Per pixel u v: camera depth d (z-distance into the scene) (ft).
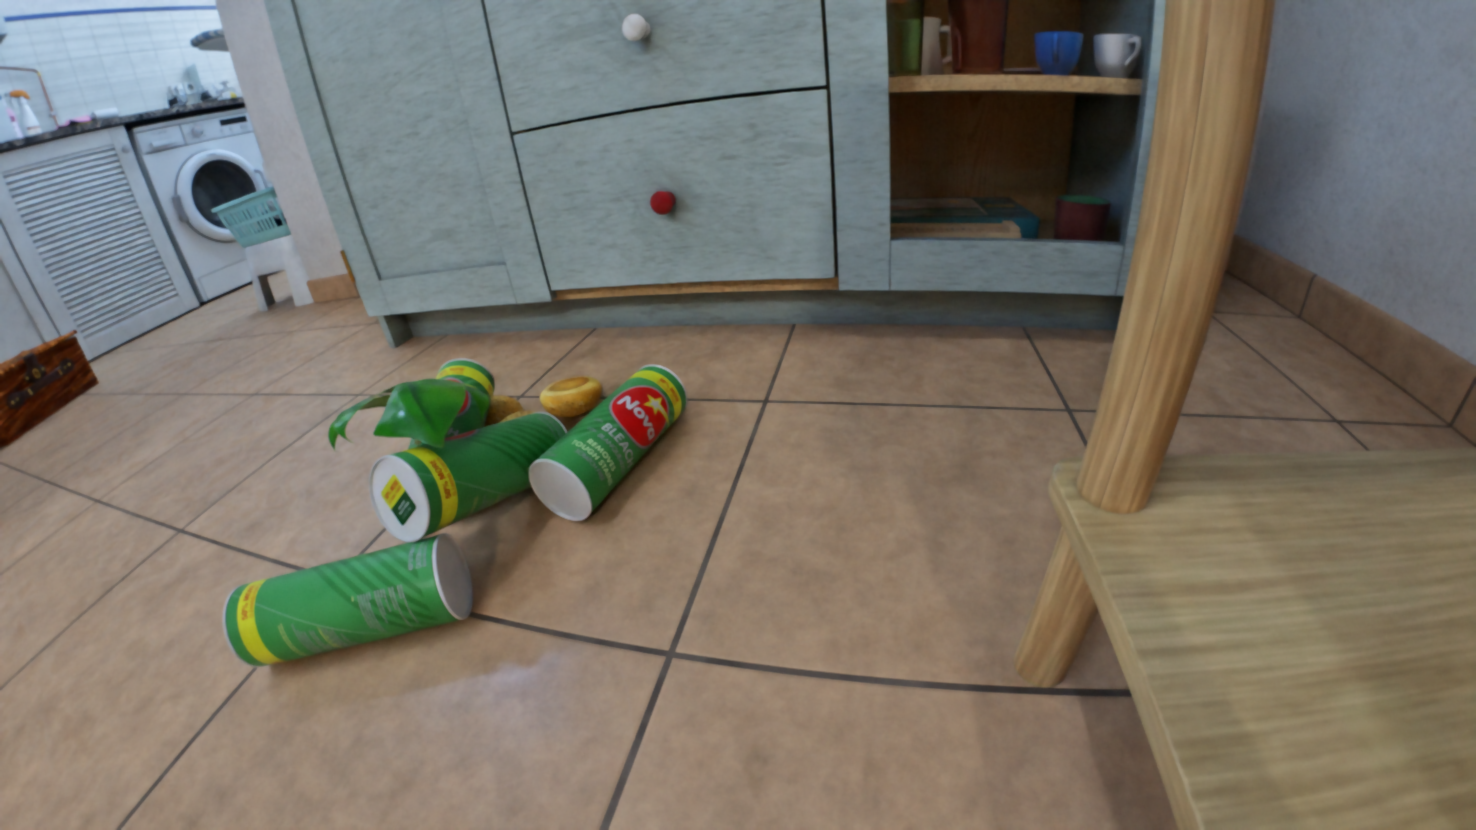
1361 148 1.667
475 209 2.382
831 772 0.857
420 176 2.338
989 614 1.095
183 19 6.330
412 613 1.099
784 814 0.804
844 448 1.683
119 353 4.928
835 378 2.081
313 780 0.862
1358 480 0.639
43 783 0.756
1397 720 0.353
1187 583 0.561
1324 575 0.519
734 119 1.924
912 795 0.802
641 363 2.392
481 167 2.236
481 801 0.844
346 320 3.882
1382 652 0.415
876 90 1.758
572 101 1.999
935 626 1.091
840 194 1.999
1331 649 0.439
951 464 1.553
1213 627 0.503
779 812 0.807
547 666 1.101
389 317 2.990
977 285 2.065
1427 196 1.363
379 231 2.563
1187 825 0.361
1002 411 1.762
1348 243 1.832
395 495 1.166
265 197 4.204
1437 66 1.190
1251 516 0.628
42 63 4.476
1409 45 1.290
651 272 2.359
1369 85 1.546
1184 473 0.726
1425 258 1.413
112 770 0.819
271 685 1.058
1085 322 2.241
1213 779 0.373
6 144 3.533
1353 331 1.822
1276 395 1.642
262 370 3.151
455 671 1.097
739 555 1.341
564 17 1.812
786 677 1.034
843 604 1.175
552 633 1.178
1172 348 0.543
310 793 0.837
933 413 1.798
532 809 0.832
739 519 1.456
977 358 2.109
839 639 1.097
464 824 0.806
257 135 3.824
